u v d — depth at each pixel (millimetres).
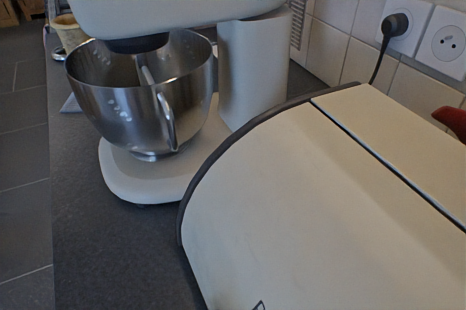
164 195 454
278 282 250
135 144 424
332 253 236
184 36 499
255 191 299
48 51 898
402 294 203
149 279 386
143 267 398
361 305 210
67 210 467
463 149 286
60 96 712
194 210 356
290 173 290
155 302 365
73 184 507
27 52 3088
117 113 379
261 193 294
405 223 232
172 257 409
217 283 308
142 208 470
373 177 266
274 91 505
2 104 2376
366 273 219
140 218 456
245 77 471
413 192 251
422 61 495
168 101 363
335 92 362
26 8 3679
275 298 248
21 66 2857
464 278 200
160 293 373
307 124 325
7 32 3492
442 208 237
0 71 2784
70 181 512
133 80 542
